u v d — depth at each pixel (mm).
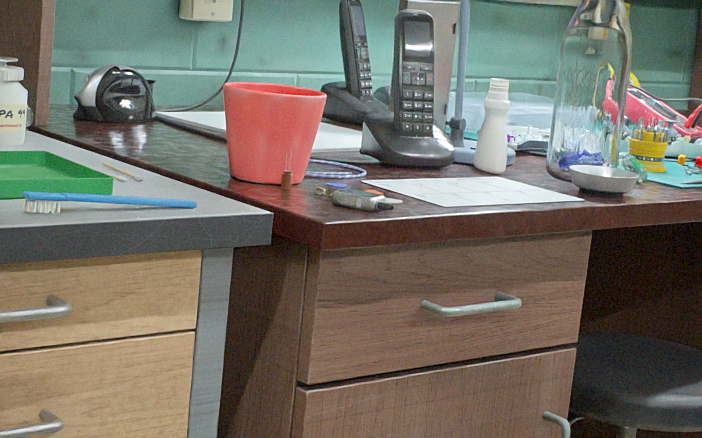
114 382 1252
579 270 1566
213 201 1318
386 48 2296
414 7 1888
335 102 2023
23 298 1175
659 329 2437
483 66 2452
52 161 1388
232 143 1441
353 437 1387
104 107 1767
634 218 1569
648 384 1876
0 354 1174
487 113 1675
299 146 1434
